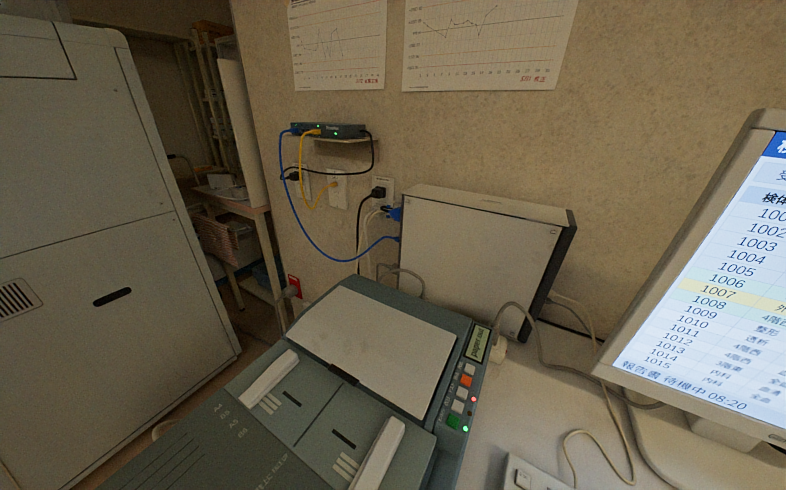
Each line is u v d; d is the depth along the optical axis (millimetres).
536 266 427
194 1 2345
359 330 359
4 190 510
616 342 310
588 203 446
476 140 500
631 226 426
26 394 612
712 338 258
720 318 247
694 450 324
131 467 225
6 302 550
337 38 557
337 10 531
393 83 537
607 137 396
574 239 481
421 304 429
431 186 549
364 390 311
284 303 1233
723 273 233
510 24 399
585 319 532
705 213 221
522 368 457
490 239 450
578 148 421
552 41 382
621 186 412
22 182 529
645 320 286
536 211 424
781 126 178
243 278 1846
